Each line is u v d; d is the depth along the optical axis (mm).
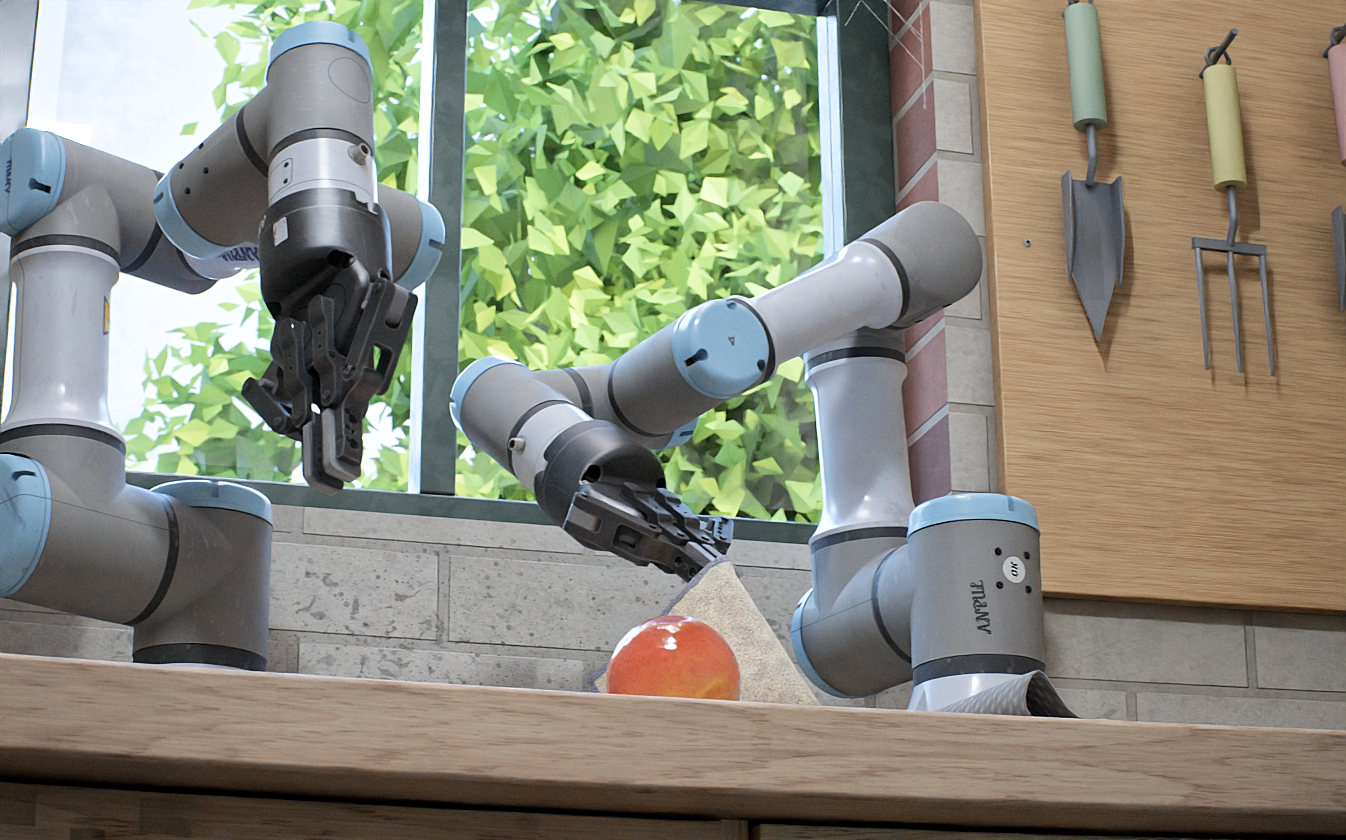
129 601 1668
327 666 1928
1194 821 1447
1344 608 2160
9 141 1733
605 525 1617
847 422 1896
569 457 1683
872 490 1878
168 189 1585
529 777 1322
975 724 1398
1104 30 2277
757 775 1356
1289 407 2207
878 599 1805
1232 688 2128
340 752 1300
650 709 1351
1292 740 1447
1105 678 2099
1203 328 2180
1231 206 2211
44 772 1301
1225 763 1431
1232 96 2237
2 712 1259
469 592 1977
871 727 1381
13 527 1601
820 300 1791
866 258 1825
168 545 1675
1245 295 2230
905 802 1377
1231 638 2142
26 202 1700
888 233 1847
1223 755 1433
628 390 1774
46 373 1673
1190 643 2130
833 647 1856
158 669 1288
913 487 2200
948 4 2262
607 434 1693
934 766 1384
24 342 1687
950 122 2224
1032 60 2246
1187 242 2231
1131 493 2138
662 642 1472
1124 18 2287
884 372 1908
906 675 1837
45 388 1668
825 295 1795
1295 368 2221
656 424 1781
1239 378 2202
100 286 1714
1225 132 2223
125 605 1669
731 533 1666
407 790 1338
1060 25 2266
